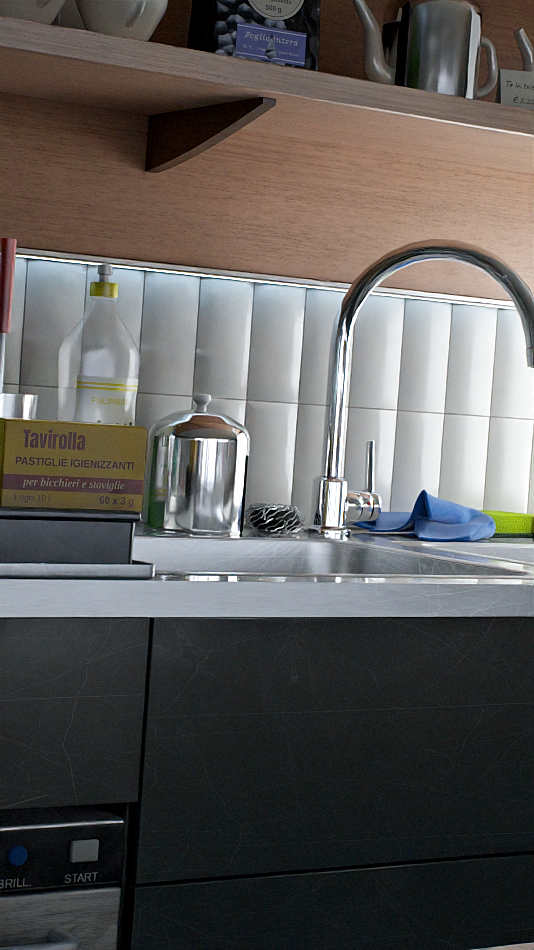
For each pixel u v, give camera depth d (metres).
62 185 2.238
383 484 2.518
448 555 2.152
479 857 1.875
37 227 2.225
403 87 2.149
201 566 2.154
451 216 2.534
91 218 2.260
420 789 1.825
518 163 2.496
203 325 2.364
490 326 2.593
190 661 1.683
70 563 1.618
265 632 1.722
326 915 1.778
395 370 2.516
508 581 1.871
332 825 1.775
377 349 2.499
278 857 1.746
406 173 2.491
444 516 2.425
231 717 1.709
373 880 1.804
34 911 1.620
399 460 2.533
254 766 1.726
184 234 2.326
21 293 2.234
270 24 2.171
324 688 1.760
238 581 1.680
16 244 2.146
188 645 1.681
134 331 2.311
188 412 2.236
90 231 2.260
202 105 2.183
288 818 1.749
